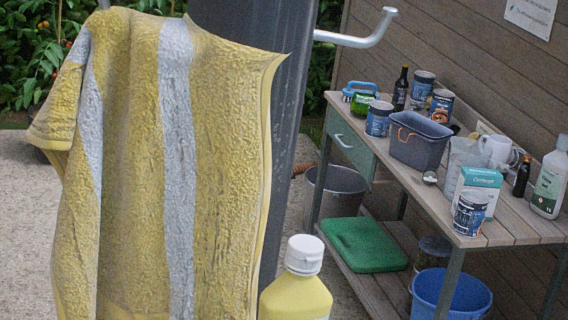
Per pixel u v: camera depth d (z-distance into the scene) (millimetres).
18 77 4611
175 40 634
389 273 3148
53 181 3934
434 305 2505
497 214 2417
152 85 645
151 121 662
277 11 634
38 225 3530
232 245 716
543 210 2434
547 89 2652
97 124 663
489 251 3010
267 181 699
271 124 679
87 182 675
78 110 662
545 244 2378
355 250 3209
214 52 645
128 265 739
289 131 699
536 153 2720
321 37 710
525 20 2760
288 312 674
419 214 3559
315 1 660
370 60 4062
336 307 3287
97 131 665
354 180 3870
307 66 691
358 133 2920
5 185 3820
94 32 645
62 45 4577
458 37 3225
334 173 3900
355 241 3276
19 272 3172
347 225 3393
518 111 2824
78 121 662
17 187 3821
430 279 2726
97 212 693
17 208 3637
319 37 710
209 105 664
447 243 2800
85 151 666
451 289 2340
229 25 637
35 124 669
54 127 647
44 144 653
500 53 2928
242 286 739
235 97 655
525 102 2782
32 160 4111
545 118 2668
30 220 3558
